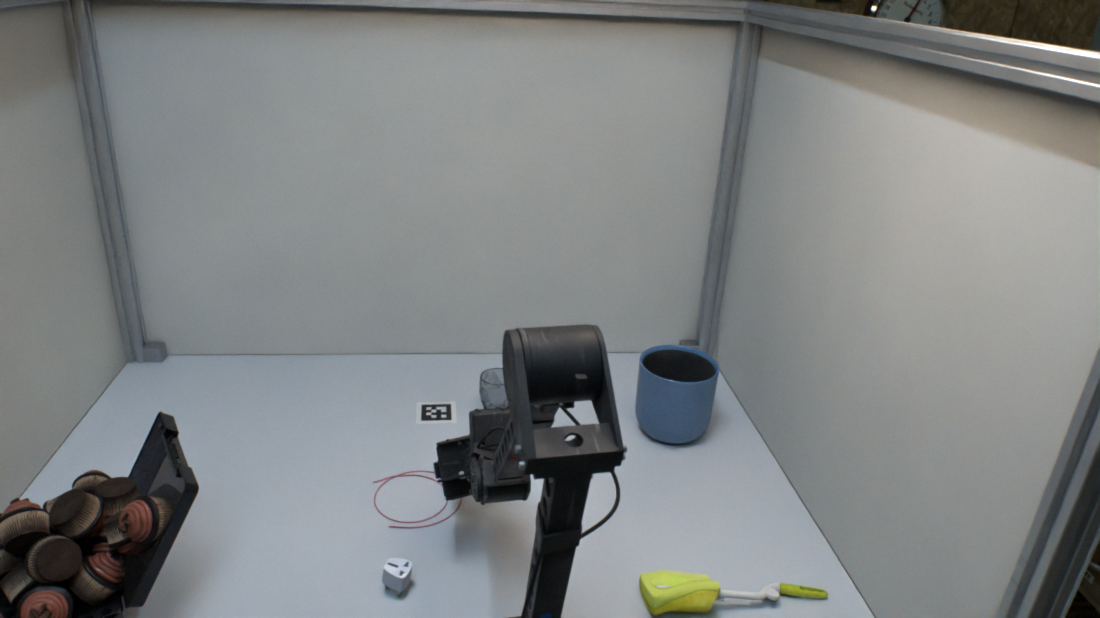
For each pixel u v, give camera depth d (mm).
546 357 663
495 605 1144
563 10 1542
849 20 1156
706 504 1384
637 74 1646
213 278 1739
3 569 992
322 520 1300
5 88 1266
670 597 1112
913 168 1060
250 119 1607
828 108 1307
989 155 905
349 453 1479
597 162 1716
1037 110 826
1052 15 2187
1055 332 801
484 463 999
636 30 1609
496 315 1843
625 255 1813
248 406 1615
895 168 1105
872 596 1159
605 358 673
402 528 1291
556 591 758
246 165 1644
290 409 1612
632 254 1813
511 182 1716
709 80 1666
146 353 1756
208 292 1751
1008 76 816
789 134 1463
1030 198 838
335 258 1748
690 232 1805
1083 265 764
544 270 1809
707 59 1647
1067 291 785
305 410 1611
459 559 1230
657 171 1737
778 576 1223
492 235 1761
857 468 1209
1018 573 798
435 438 1539
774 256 1534
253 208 1683
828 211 1308
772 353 1542
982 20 2347
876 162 1156
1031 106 835
